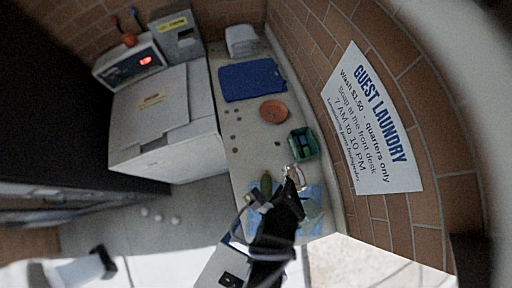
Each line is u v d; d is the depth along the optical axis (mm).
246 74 690
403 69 176
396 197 280
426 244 200
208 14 579
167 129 617
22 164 232
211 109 649
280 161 639
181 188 1517
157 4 429
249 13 628
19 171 220
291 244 211
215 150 858
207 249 1437
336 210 578
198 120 642
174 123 619
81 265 976
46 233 1196
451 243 130
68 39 340
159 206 1489
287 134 655
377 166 324
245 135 653
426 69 136
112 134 636
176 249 1430
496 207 79
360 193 418
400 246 274
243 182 626
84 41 403
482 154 93
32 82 237
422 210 210
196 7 518
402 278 1365
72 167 457
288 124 662
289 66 624
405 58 162
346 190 503
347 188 494
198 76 679
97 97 620
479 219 102
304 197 616
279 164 637
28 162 254
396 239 288
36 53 220
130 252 1406
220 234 1460
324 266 1416
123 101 644
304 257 1432
